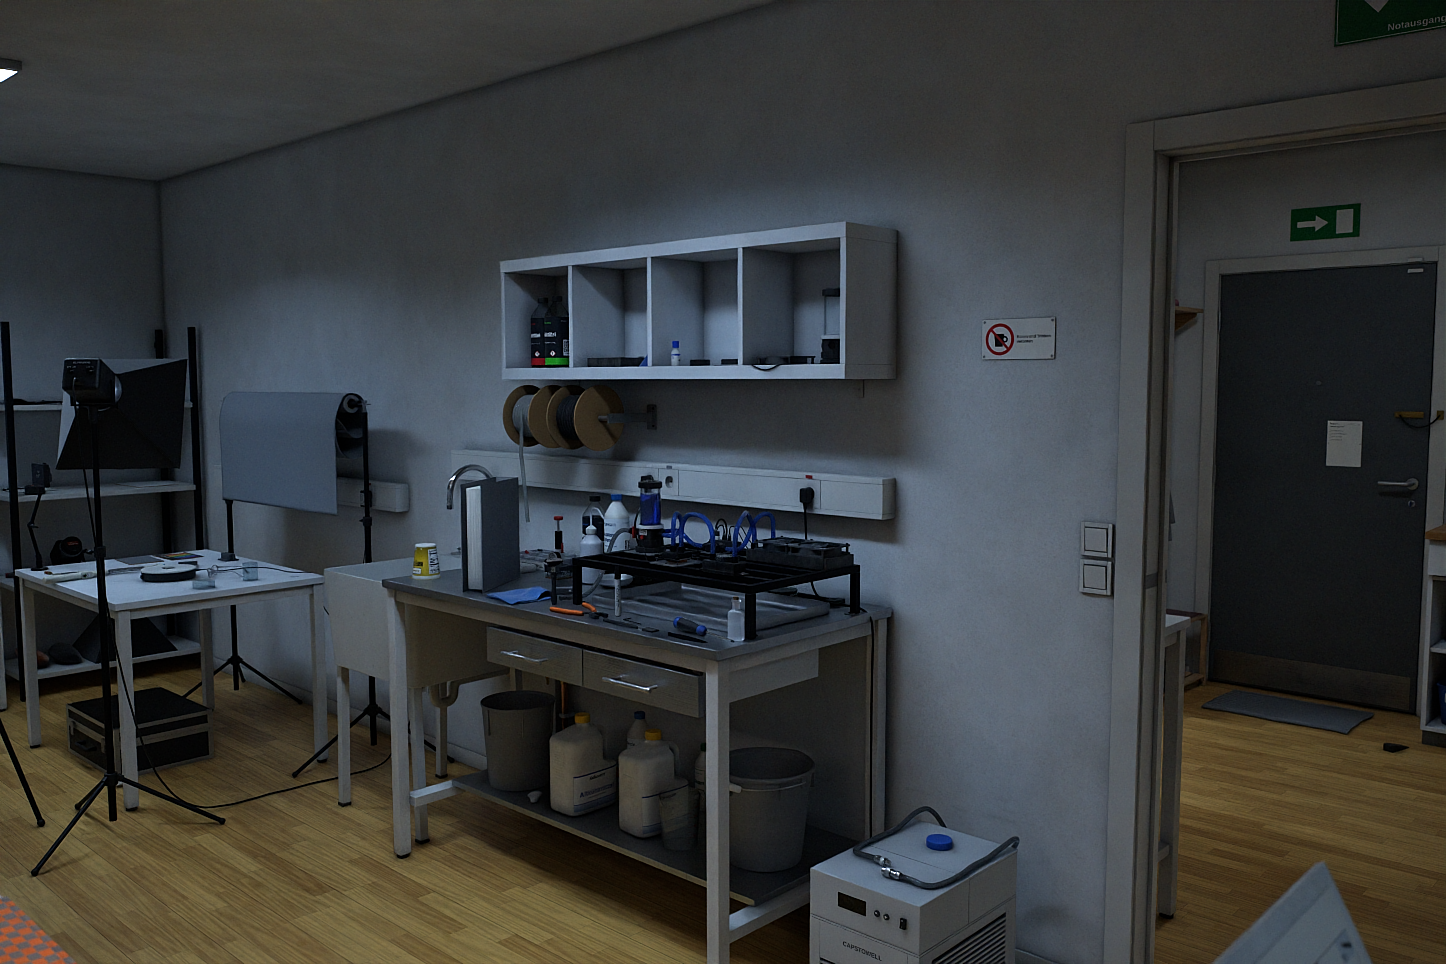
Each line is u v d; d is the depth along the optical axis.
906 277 3.130
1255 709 5.392
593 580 3.585
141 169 5.993
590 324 3.775
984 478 3.007
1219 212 5.754
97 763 4.613
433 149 4.577
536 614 3.161
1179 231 5.894
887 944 2.575
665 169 3.718
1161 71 2.632
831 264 3.288
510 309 3.973
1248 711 5.360
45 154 5.576
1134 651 2.749
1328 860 3.710
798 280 3.372
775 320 3.332
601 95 3.900
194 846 3.848
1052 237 2.838
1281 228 5.563
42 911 3.370
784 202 3.397
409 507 4.852
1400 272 5.231
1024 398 2.916
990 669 3.030
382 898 3.464
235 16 3.479
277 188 5.453
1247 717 5.288
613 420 3.695
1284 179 5.539
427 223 4.636
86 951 3.133
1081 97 2.765
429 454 4.727
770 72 3.402
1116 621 2.775
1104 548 2.787
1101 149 2.740
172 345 6.365
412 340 4.759
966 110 2.975
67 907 3.397
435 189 4.584
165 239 6.343
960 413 3.043
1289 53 2.447
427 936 3.226
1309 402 5.527
